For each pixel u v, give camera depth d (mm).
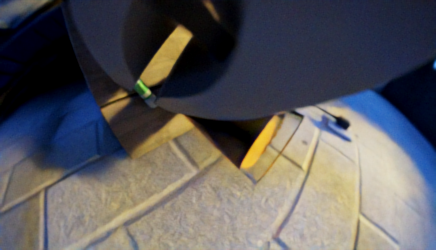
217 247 99
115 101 109
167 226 110
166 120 172
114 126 118
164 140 190
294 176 170
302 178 167
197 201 137
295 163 189
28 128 161
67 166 131
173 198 136
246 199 143
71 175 123
